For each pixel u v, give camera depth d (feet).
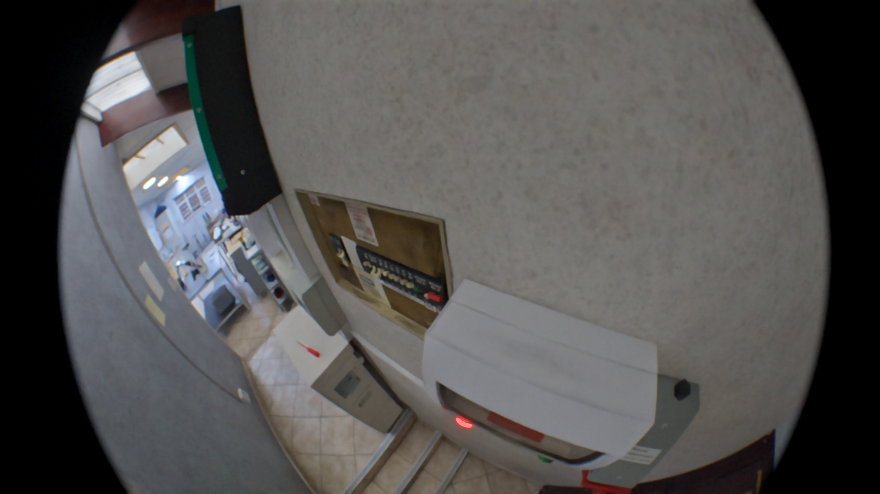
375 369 3.580
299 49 0.548
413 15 0.337
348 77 0.531
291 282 1.920
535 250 0.537
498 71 0.346
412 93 0.470
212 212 15.880
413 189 0.656
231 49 0.634
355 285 1.697
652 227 0.322
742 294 0.181
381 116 0.560
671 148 0.228
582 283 0.500
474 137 0.461
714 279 0.244
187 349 2.452
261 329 7.071
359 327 2.222
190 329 3.066
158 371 1.105
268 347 6.409
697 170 0.205
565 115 0.328
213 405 2.223
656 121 0.225
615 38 0.189
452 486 4.456
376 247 1.138
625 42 0.182
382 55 0.438
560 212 0.444
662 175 0.264
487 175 0.499
